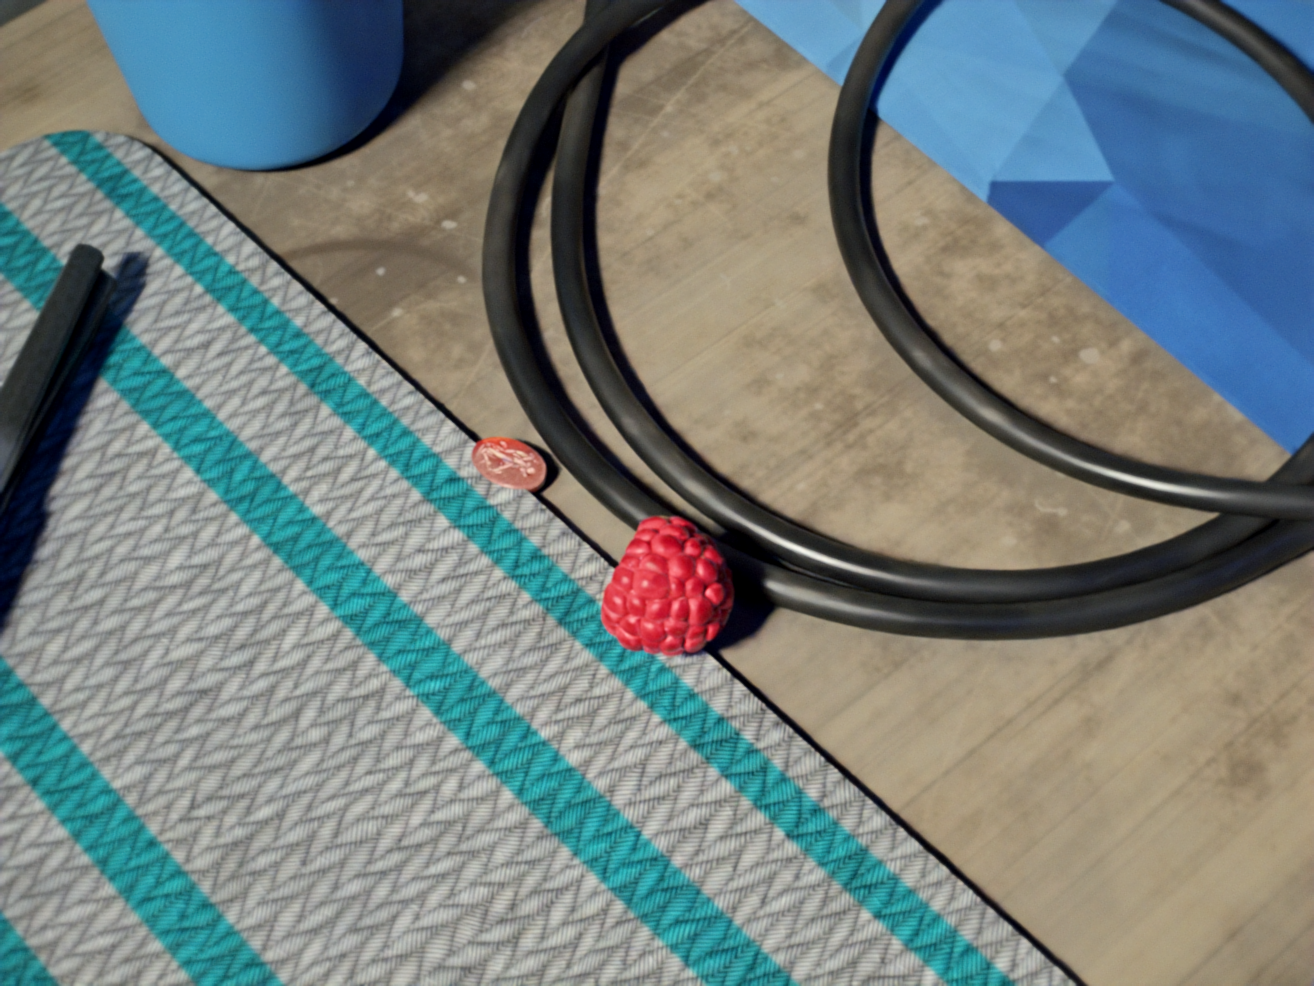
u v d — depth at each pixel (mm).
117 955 296
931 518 337
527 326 362
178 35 348
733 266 368
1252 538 327
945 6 399
